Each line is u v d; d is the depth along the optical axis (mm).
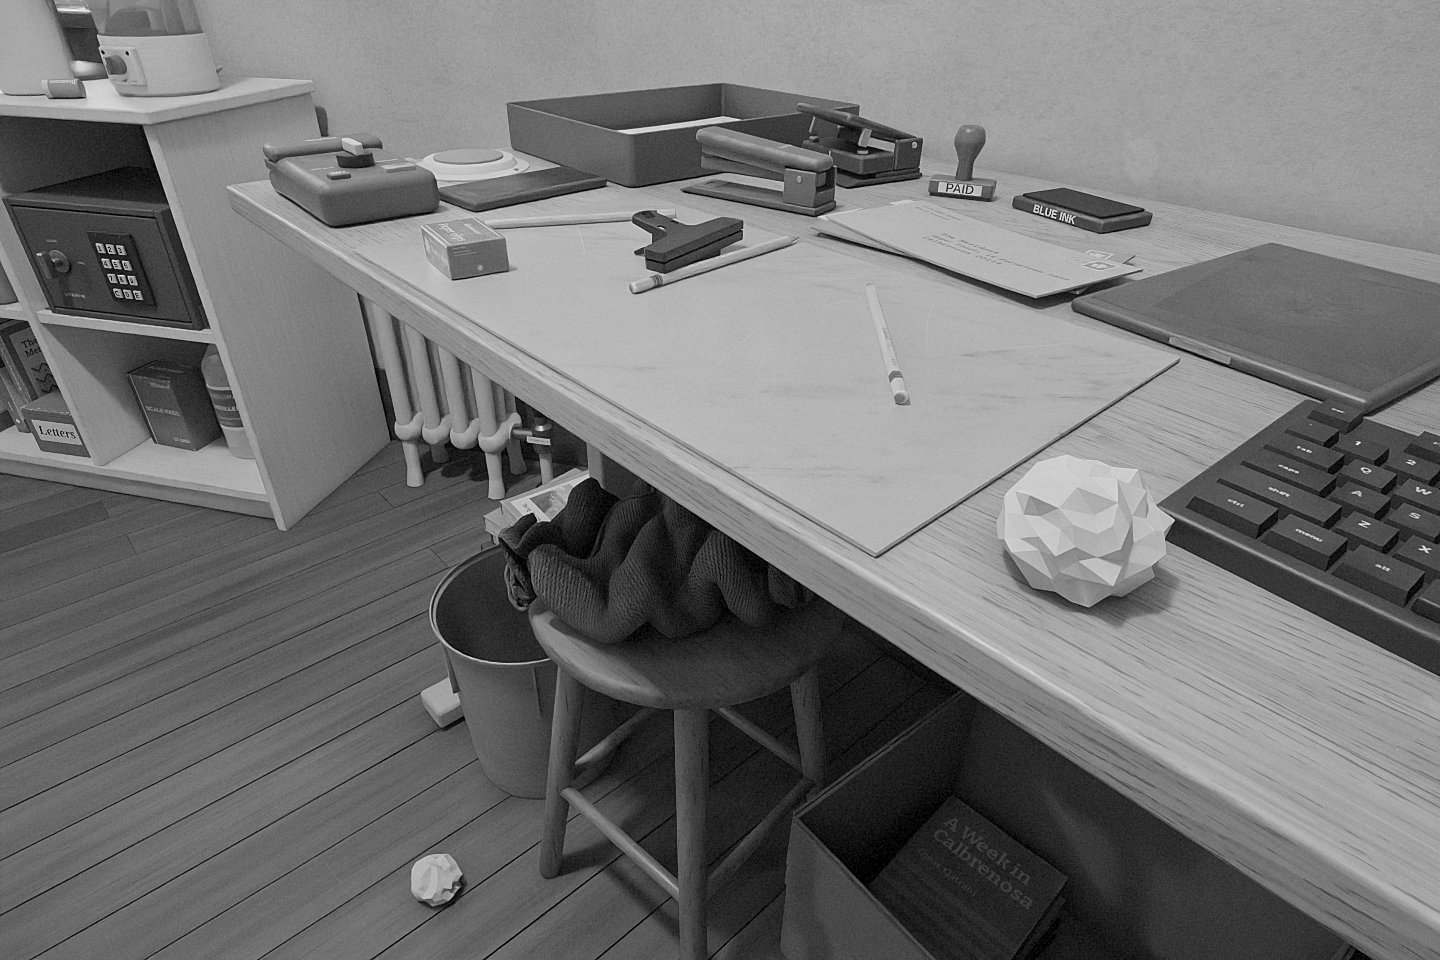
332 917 945
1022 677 262
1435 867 205
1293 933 736
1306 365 440
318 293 1568
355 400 1722
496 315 505
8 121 1362
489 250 561
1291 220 728
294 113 1444
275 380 1489
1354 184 686
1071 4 798
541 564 656
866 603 306
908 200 748
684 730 696
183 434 1651
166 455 1655
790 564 332
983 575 300
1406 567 277
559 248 623
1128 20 767
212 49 1512
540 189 755
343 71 1474
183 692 1230
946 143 948
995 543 317
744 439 378
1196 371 454
